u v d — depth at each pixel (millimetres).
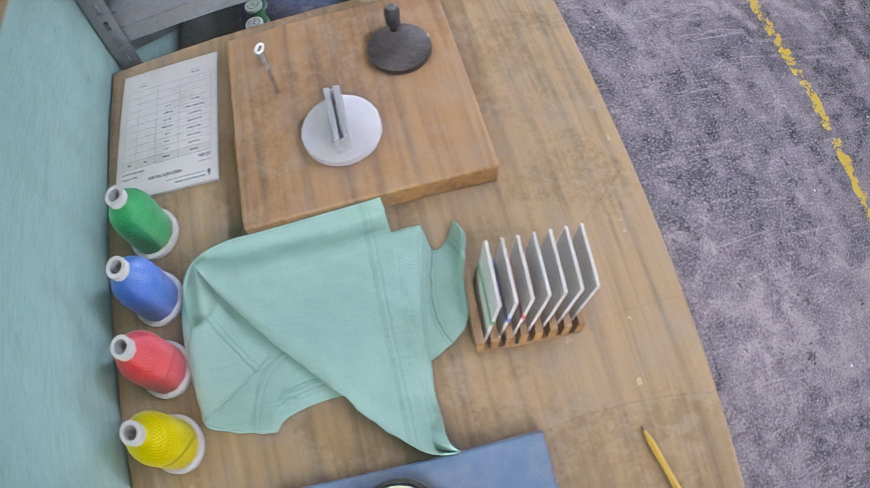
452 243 678
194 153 743
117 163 752
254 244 688
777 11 1871
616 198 695
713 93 1742
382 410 607
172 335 663
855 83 1750
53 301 554
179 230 710
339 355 632
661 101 1736
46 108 603
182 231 709
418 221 697
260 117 719
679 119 1711
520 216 693
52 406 502
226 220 711
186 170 735
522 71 765
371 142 682
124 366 555
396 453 607
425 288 665
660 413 605
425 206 703
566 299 578
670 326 638
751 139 1679
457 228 672
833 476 1313
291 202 674
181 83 787
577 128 731
